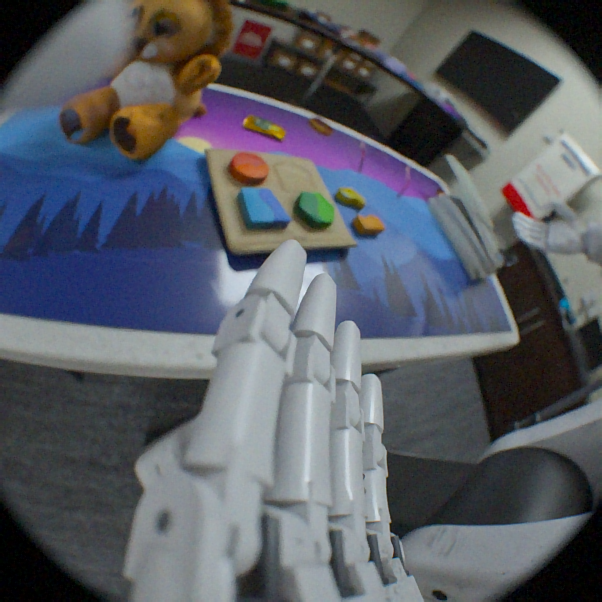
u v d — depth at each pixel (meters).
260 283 0.067
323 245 0.315
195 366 0.213
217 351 0.054
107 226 0.223
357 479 0.059
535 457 0.134
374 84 3.367
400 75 1.263
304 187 0.366
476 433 1.372
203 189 0.303
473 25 1.620
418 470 0.223
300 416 0.056
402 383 1.283
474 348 0.422
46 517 0.366
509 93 1.490
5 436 0.416
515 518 0.088
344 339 0.098
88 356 0.170
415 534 0.125
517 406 1.266
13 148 0.185
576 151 1.017
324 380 0.073
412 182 0.641
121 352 0.186
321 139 0.517
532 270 1.293
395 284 0.382
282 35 2.714
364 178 0.508
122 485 0.576
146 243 0.237
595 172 0.920
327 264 0.335
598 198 1.015
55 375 0.622
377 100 3.318
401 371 1.317
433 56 2.280
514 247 1.414
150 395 0.770
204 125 0.369
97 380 0.699
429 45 2.294
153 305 0.215
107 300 0.195
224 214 0.282
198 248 0.263
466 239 0.543
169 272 0.236
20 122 0.201
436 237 0.539
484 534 0.085
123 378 0.749
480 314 0.484
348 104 3.375
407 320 0.357
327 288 0.096
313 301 0.088
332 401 0.068
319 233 0.340
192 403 0.826
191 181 0.300
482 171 1.974
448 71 2.061
